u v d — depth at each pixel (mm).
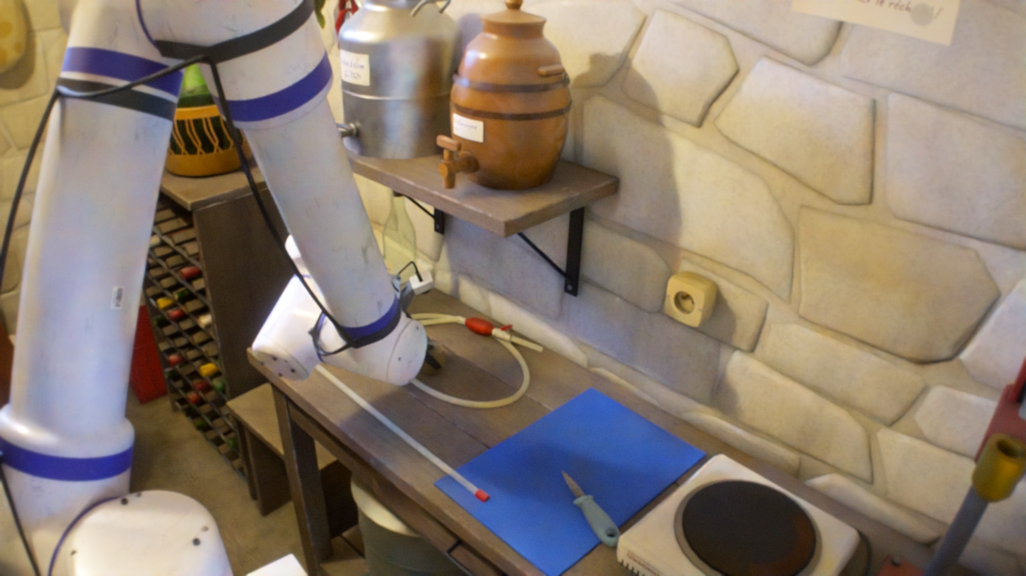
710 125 1052
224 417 2134
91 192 657
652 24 1052
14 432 656
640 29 1076
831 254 975
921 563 959
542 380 1353
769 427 1146
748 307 1102
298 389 1301
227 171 1857
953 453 933
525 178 1101
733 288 1114
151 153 698
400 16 1147
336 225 841
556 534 1019
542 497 1083
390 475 1142
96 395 693
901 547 989
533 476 1123
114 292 691
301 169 768
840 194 937
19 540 658
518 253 1433
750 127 996
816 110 919
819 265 993
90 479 687
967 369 885
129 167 677
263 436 1838
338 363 1075
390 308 991
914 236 883
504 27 1017
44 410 665
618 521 1043
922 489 977
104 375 698
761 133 988
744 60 977
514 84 1022
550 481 1114
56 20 2153
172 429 2457
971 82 764
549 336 1446
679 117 1078
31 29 2101
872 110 869
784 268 1037
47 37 2158
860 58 854
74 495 676
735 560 892
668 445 1193
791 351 1074
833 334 1021
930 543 1000
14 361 678
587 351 1399
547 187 1133
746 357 1141
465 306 1579
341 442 1318
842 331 1002
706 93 1028
